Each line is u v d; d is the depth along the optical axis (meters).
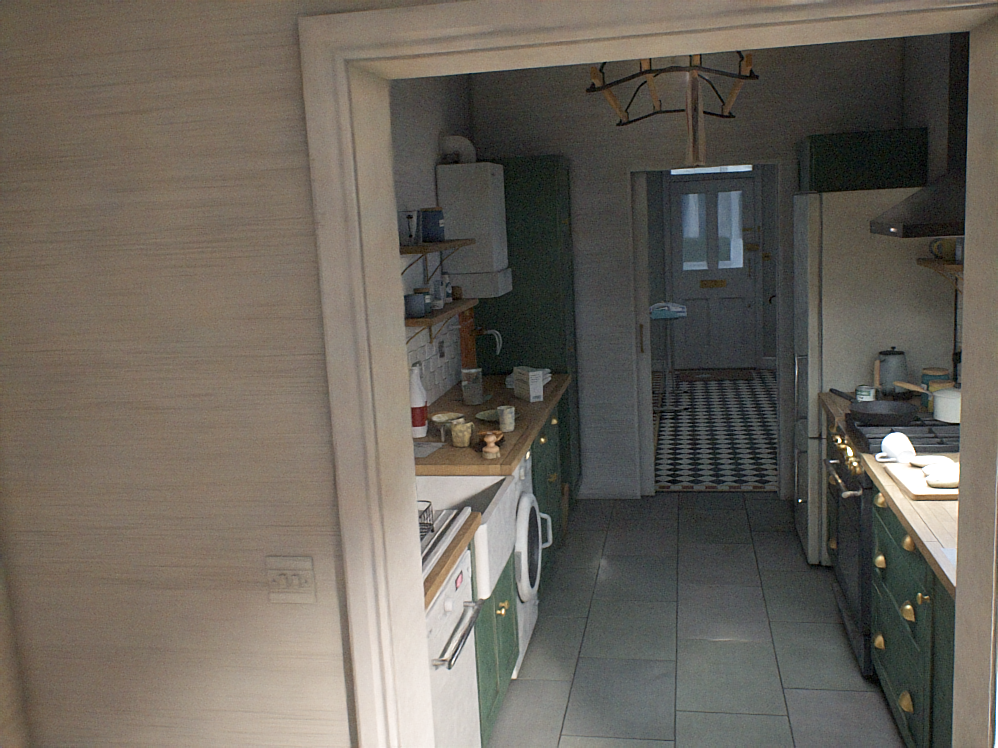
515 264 5.447
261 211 1.592
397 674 1.697
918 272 4.427
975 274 1.528
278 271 1.604
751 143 5.602
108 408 1.708
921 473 3.112
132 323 1.671
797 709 3.492
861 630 3.585
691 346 10.613
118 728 1.821
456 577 2.794
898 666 3.151
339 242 1.556
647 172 10.377
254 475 1.677
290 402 1.641
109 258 1.658
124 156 1.621
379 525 1.636
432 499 3.648
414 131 4.648
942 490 2.925
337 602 1.689
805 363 4.688
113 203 1.639
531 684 3.784
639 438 6.077
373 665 1.676
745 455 6.990
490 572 3.107
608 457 6.082
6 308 1.712
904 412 3.909
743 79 2.502
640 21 1.417
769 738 3.315
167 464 1.705
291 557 1.686
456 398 4.933
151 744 1.813
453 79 5.470
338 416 1.605
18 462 1.762
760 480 6.351
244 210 1.597
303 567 1.684
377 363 1.625
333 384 1.597
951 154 3.581
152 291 1.654
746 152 5.616
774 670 3.789
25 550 1.792
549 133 5.808
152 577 1.751
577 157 5.801
